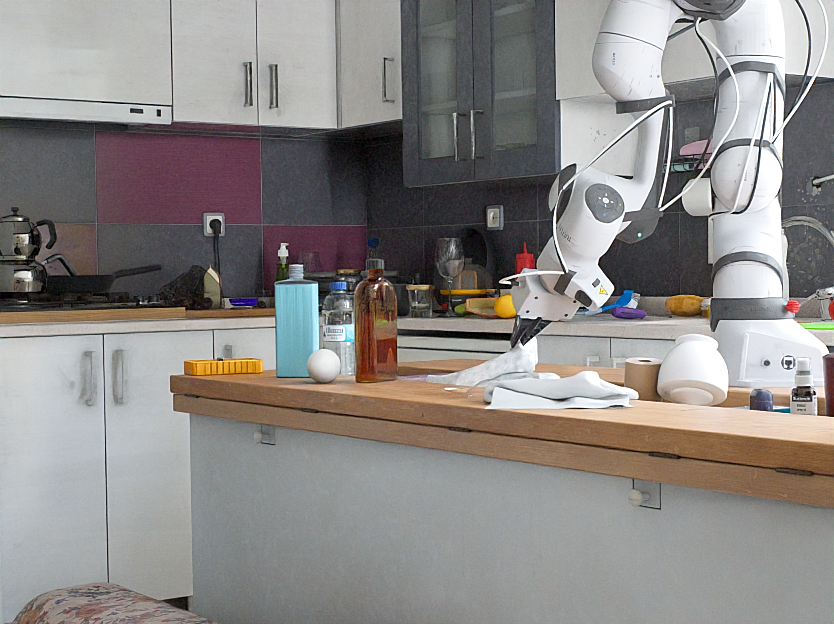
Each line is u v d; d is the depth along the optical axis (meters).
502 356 2.628
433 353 4.188
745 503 1.769
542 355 3.823
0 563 4.027
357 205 5.500
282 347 2.788
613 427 1.909
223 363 2.898
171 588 4.438
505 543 2.136
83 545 4.279
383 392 2.422
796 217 3.680
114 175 4.953
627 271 4.421
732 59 2.444
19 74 4.431
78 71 4.536
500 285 4.902
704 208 4.035
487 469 2.164
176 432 4.441
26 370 4.175
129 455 4.356
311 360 2.624
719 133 2.443
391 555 2.368
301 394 2.522
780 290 2.469
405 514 2.334
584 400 2.122
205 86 4.781
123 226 4.974
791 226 3.920
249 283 5.248
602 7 4.004
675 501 1.862
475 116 4.459
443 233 5.145
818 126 3.840
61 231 4.851
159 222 5.048
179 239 5.091
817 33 3.721
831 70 3.753
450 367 3.026
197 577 2.906
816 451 1.648
